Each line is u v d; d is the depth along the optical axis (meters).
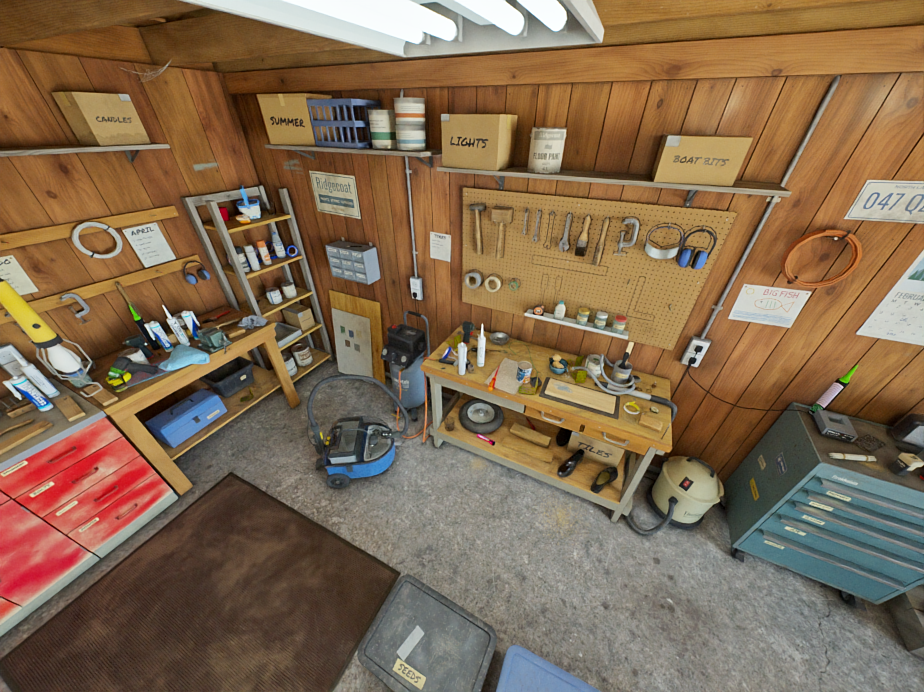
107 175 2.052
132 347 2.161
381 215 2.483
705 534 2.218
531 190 1.921
